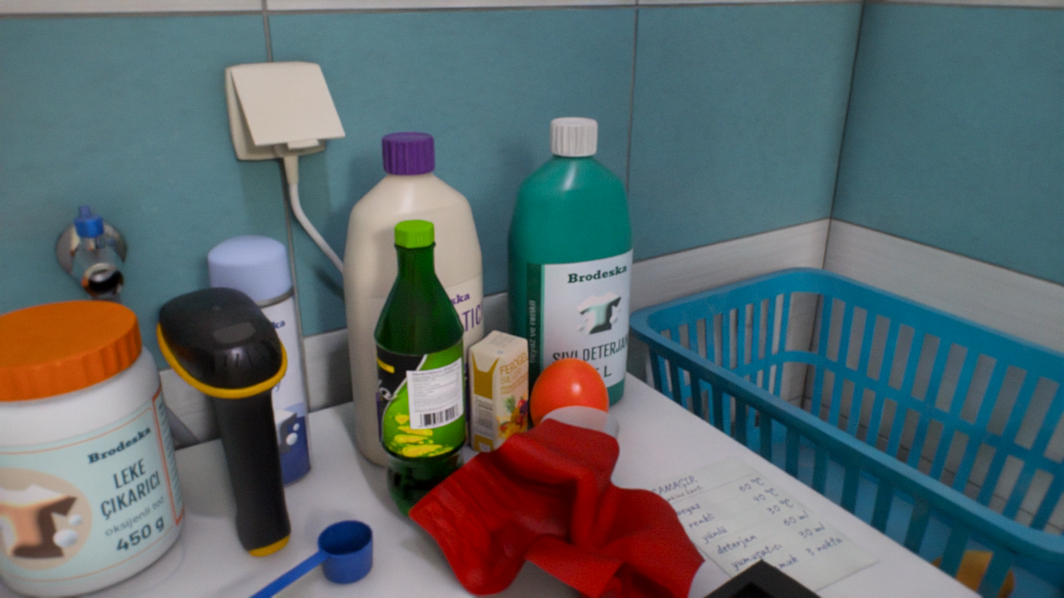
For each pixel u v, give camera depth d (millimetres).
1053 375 865
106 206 637
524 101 817
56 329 516
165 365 703
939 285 1041
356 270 602
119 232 644
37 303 632
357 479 646
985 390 926
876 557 564
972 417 1037
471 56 769
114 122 621
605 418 661
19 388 469
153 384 533
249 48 657
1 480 484
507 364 636
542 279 676
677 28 896
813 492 635
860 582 541
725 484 642
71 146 610
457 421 567
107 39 601
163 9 615
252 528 545
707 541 577
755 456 681
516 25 785
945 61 978
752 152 1029
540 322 691
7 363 470
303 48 681
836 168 1135
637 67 883
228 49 649
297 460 634
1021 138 920
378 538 579
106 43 601
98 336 506
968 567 839
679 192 980
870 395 1165
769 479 650
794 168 1084
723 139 992
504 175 833
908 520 978
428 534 583
